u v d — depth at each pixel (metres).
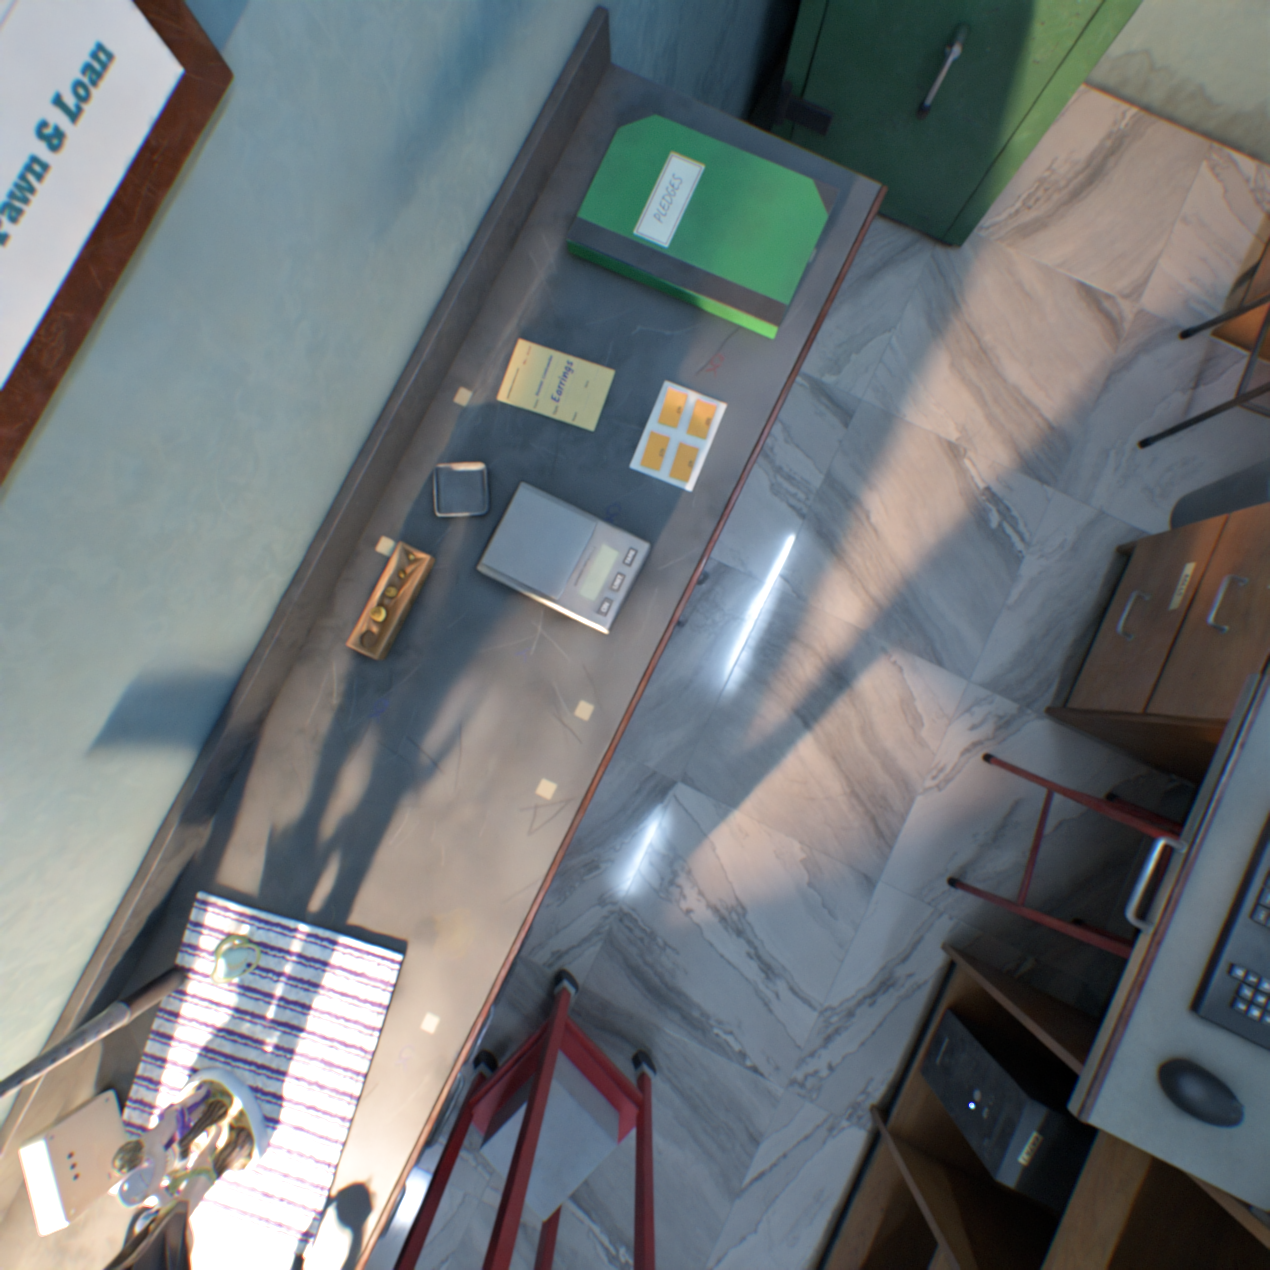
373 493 0.811
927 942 1.665
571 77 0.804
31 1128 0.743
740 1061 1.645
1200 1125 0.820
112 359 0.443
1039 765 1.697
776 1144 1.630
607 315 0.854
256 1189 0.771
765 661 1.719
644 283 0.855
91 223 0.379
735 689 1.714
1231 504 1.542
